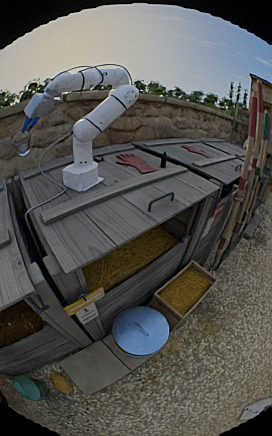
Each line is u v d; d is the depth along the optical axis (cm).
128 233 50.7
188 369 83.8
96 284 79.7
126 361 86.3
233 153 154.3
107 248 45.8
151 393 69.2
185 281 112.4
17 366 51.7
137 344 72.5
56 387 60.8
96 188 68.8
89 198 59.8
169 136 167.5
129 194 66.9
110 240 48.1
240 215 116.0
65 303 117.7
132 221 54.9
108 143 130.1
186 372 81.9
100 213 56.7
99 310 75.6
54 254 42.4
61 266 39.9
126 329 78.6
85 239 47.5
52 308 46.3
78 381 68.7
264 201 266.7
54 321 51.3
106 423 43.1
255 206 225.1
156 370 84.2
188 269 122.2
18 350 46.6
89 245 46.0
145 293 106.8
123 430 38.0
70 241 46.3
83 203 57.3
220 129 230.7
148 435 33.0
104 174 79.3
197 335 105.4
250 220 223.5
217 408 49.6
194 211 94.2
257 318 110.8
